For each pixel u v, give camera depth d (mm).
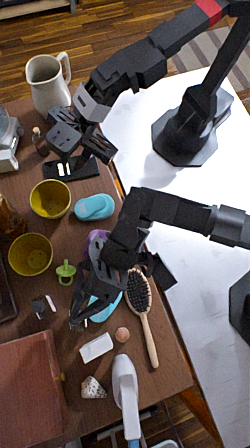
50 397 546
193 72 958
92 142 569
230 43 591
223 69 629
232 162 851
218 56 626
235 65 2098
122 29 2175
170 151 844
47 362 566
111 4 2258
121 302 686
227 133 884
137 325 670
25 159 800
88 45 2107
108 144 560
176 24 463
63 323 665
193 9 463
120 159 838
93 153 553
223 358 675
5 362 562
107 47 2108
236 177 835
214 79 658
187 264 745
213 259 752
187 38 467
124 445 1317
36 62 720
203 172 836
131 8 2253
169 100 916
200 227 368
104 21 2194
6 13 2060
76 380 628
